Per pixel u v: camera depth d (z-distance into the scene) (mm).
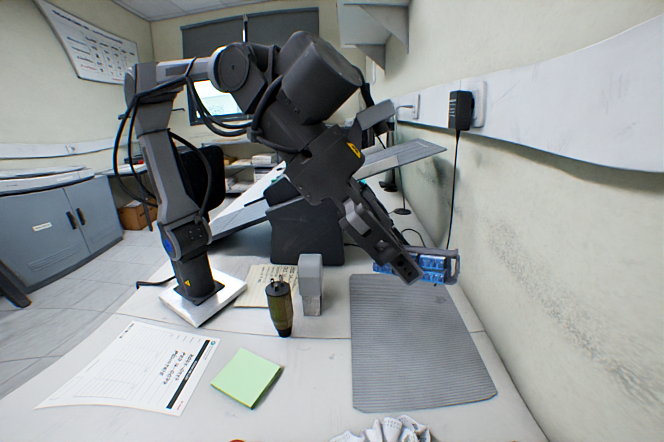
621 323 182
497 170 407
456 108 417
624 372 182
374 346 394
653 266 164
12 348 1118
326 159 227
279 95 223
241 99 243
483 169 457
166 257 2028
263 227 837
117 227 2212
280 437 256
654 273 164
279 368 348
